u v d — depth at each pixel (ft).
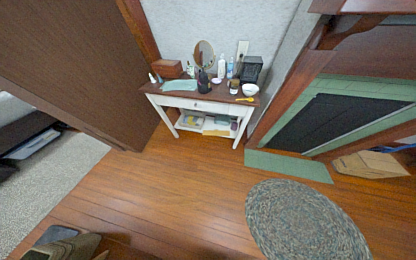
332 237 2.419
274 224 2.577
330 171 3.409
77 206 2.856
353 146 2.596
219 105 2.235
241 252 2.300
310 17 1.304
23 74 1.491
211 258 2.241
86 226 2.590
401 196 2.944
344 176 3.304
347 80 1.552
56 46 1.764
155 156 3.811
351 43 1.173
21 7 1.441
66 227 2.582
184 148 4.020
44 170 3.496
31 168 3.544
